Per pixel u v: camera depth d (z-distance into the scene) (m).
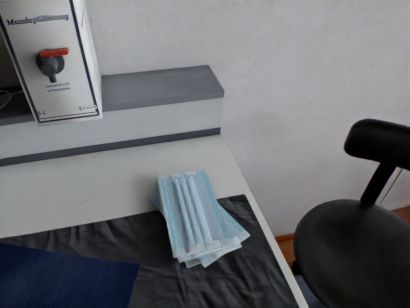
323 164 1.096
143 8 0.600
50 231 0.507
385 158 0.727
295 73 0.795
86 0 0.564
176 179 0.573
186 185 0.562
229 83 0.767
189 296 0.429
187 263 0.464
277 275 0.453
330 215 0.787
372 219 0.778
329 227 0.760
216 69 0.731
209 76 0.670
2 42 0.575
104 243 0.491
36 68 0.458
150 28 0.630
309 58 0.773
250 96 0.810
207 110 0.655
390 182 1.310
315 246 0.719
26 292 0.426
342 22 0.724
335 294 0.637
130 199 0.561
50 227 0.514
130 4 0.589
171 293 0.432
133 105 0.597
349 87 0.873
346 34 0.750
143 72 0.682
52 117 0.520
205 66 0.706
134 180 0.597
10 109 0.569
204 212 0.518
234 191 0.577
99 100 0.547
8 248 0.479
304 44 0.742
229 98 0.798
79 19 0.433
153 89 0.626
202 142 0.686
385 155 0.721
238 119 0.855
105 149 0.658
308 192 1.198
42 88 0.482
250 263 0.467
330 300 0.635
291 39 0.725
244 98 0.810
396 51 0.823
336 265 0.683
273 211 1.232
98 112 0.535
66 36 0.438
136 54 0.660
